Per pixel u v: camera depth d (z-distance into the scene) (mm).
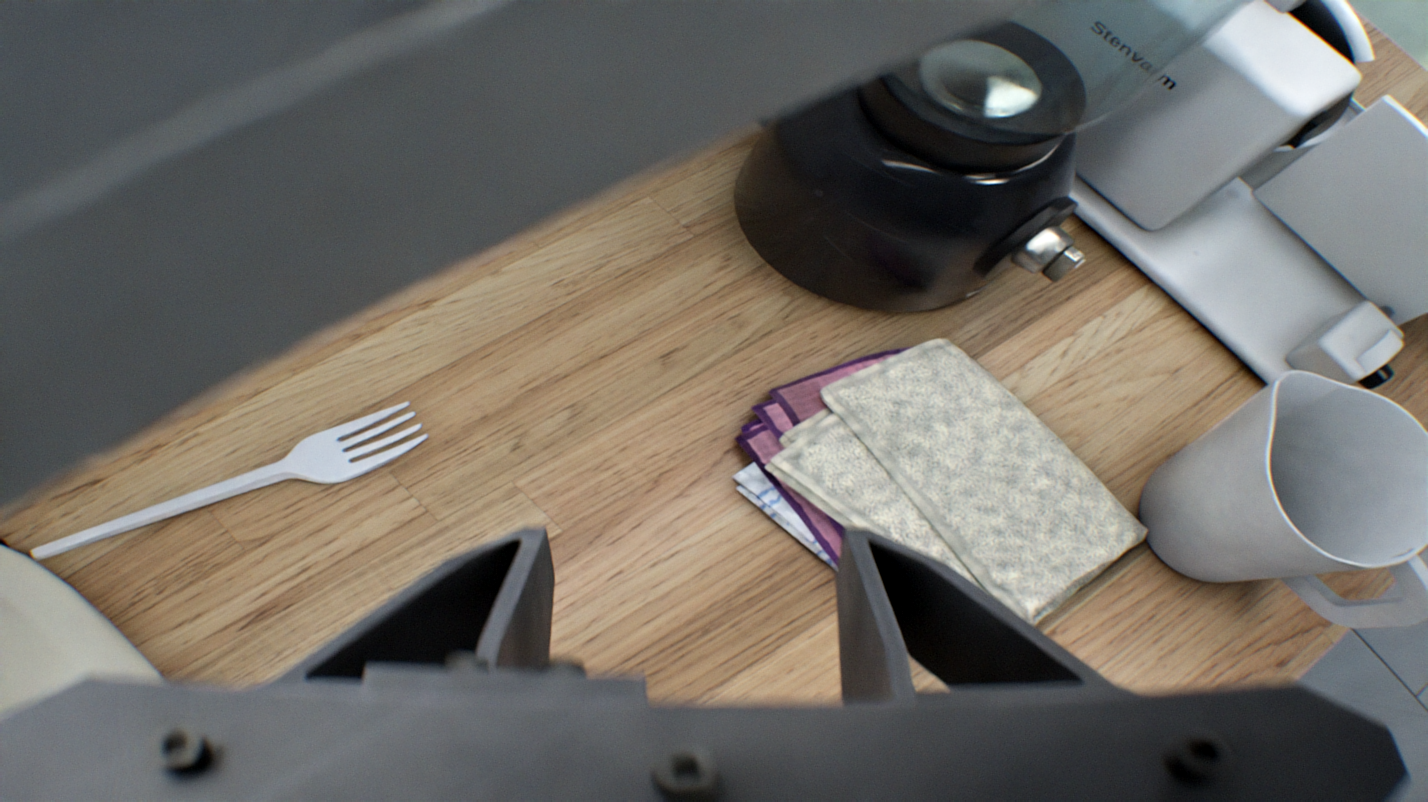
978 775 79
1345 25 525
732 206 663
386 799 77
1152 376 664
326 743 81
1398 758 77
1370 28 836
